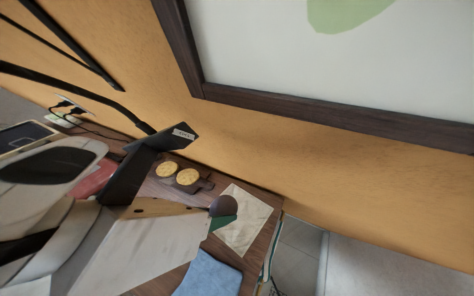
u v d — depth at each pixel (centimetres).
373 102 6.9
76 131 68.6
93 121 75.3
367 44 5.2
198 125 20.6
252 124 14.4
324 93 7.5
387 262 55.8
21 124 63.8
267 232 35.5
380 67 5.6
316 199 31.6
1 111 148.9
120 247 6.5
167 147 11.2
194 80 10.1
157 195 43.3
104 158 44.6
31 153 6.1
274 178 30.0
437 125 6.2
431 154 9.0
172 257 8.6
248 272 30.0
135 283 6.8
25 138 57.0
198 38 7.6
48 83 6.4
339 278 70.8
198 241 10.7
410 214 18.5
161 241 8.2
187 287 27.7
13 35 18.5
